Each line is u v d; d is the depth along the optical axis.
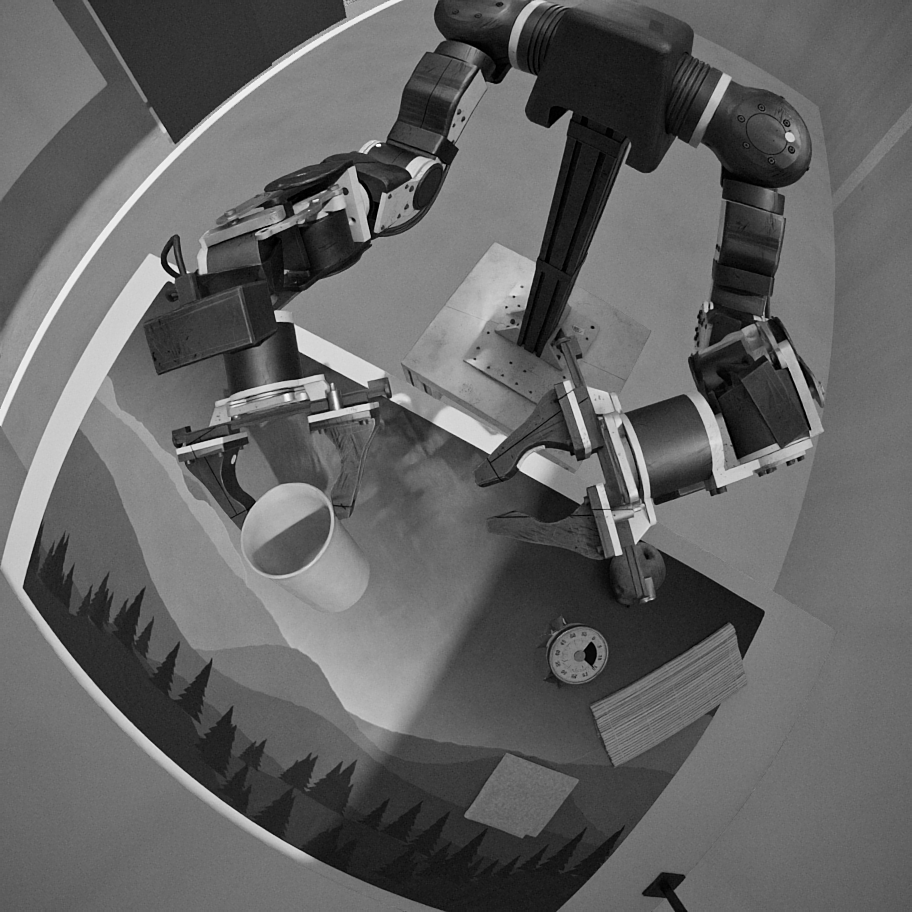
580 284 1.540
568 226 0.548
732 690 0.516
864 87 1.251
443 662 0.547
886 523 0.851
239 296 0.196
